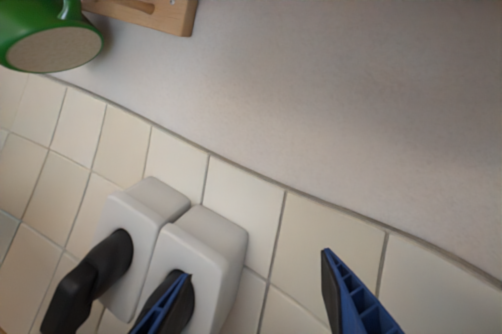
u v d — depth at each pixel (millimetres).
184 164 247
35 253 309
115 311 206
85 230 288
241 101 238
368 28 204
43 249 306
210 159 236
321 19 217
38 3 259
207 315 177
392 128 191
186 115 261
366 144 196
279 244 205
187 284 97
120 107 293
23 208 327
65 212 303
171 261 193
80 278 187
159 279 195
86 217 290
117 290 208
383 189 189
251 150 231
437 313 163
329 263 104
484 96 171
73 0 260
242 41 242
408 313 169
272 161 223
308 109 215
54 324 182
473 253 165
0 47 225
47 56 252
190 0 252
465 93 175
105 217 222
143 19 270
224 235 206
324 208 194
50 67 259
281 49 228
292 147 217
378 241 178
